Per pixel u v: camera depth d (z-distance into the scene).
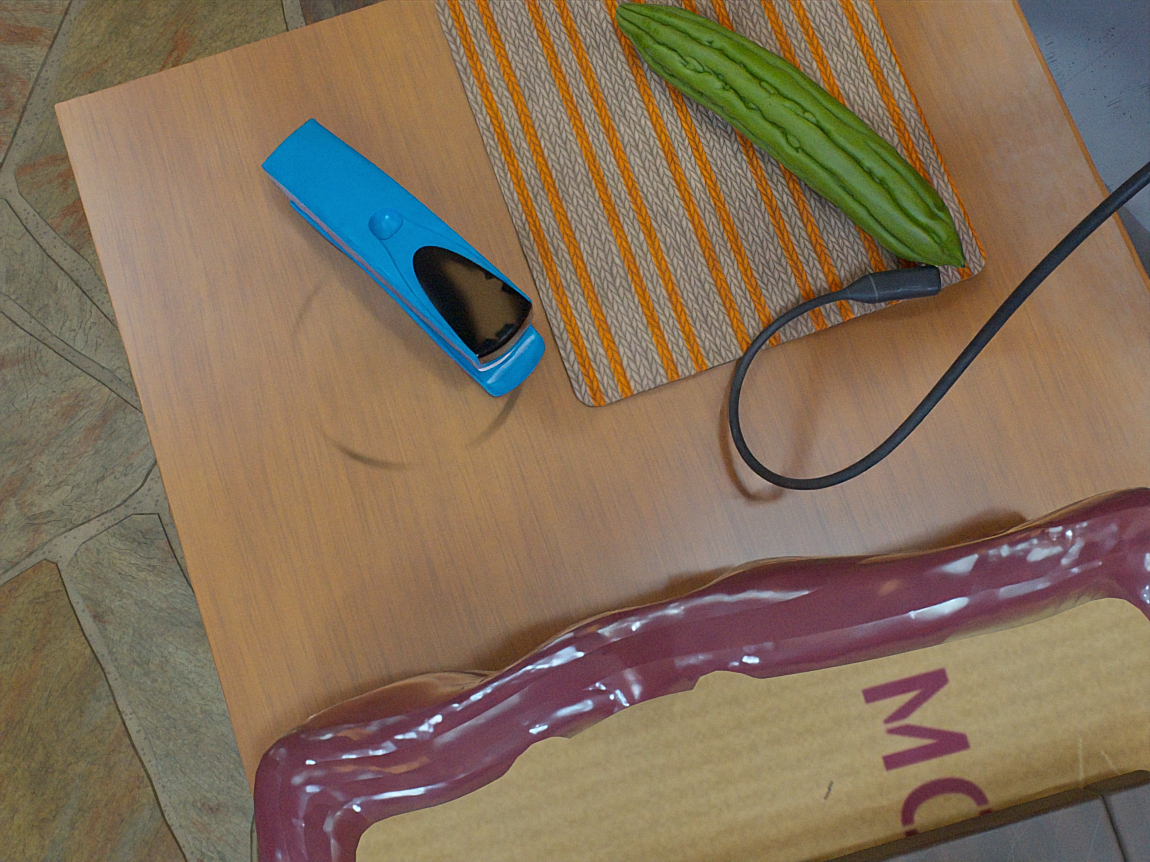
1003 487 0.458
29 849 1.002
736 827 0.349
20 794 1.011
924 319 0.472
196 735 1.020
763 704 0.356
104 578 1.048
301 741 0.353
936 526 0.455
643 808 0.350
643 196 0.479
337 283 0.476
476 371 0.457
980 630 0.360
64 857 1.000
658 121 0.486
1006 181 0.484
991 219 0.481
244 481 0.459
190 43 1.154
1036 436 0.462
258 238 0.480
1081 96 0.870
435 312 0.416
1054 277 0.476
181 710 1.024
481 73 0.490
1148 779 0.332
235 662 0.445
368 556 0.453
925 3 0.500
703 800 0.350
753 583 0.363
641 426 0.464
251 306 0.474
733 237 0.475
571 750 0.353
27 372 1.087
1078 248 0.478
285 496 0.458
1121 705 0.356
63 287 1.103
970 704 0.356
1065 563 0.360
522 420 0.464
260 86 0.494
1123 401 0.465
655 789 0.351
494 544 0.454
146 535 1.056
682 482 0.459
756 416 0.464
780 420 0.464
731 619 0.358
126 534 1.056
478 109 0.487
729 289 0.471
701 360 0.465
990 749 0.353
